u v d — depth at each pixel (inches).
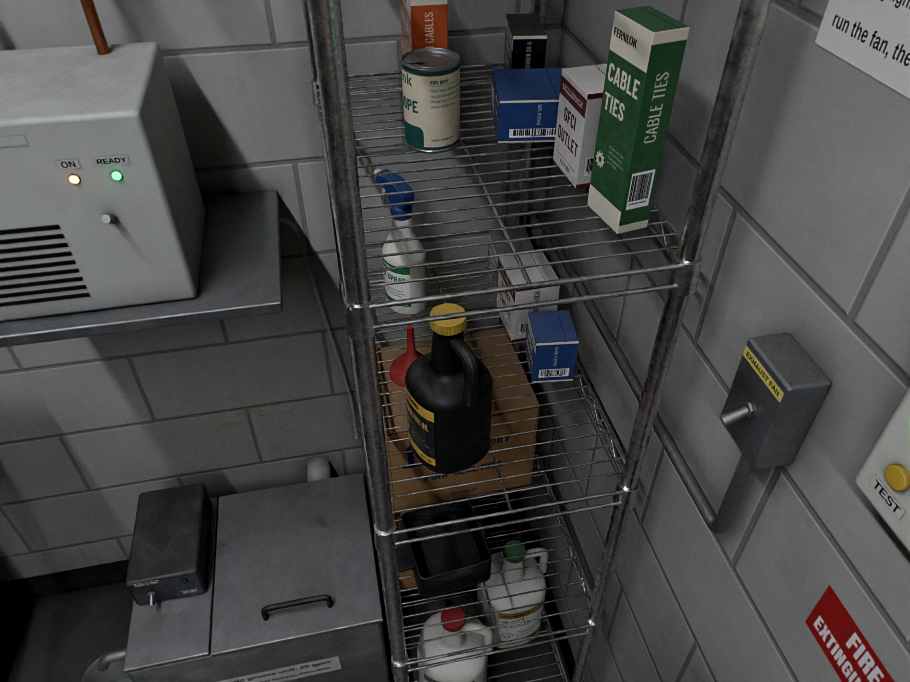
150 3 41.95
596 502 54.32
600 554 55.13
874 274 23.24
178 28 43.10
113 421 62.35
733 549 34.73
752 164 28.90
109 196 36.35
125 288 40.01
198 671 56.77
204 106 46.38
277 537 62.98
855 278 24.10
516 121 37.61
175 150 41.12
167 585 57.10
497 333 60.00
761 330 29.84
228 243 45.92
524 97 37.13
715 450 35.08
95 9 38.09
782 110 26.64
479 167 53.41
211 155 48.59
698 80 32.04
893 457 21.39
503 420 53.81
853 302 24.35
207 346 59.11
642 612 48.01
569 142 34.47
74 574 74.99
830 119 24.26
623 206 30.79
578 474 57.86
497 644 49.88
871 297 23.51
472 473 57.19
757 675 34.22
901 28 20.94
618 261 43.71
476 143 52.07
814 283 26.17
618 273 29.57
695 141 32.97
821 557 28.05
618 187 30.66
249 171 49.89
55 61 38.53
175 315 40.51
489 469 57.39
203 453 67.24
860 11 22.36
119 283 39.73
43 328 39.60
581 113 32.56
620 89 28.78
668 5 33.76
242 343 59.66
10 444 61.65
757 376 27.45
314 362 62.68
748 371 28.01
